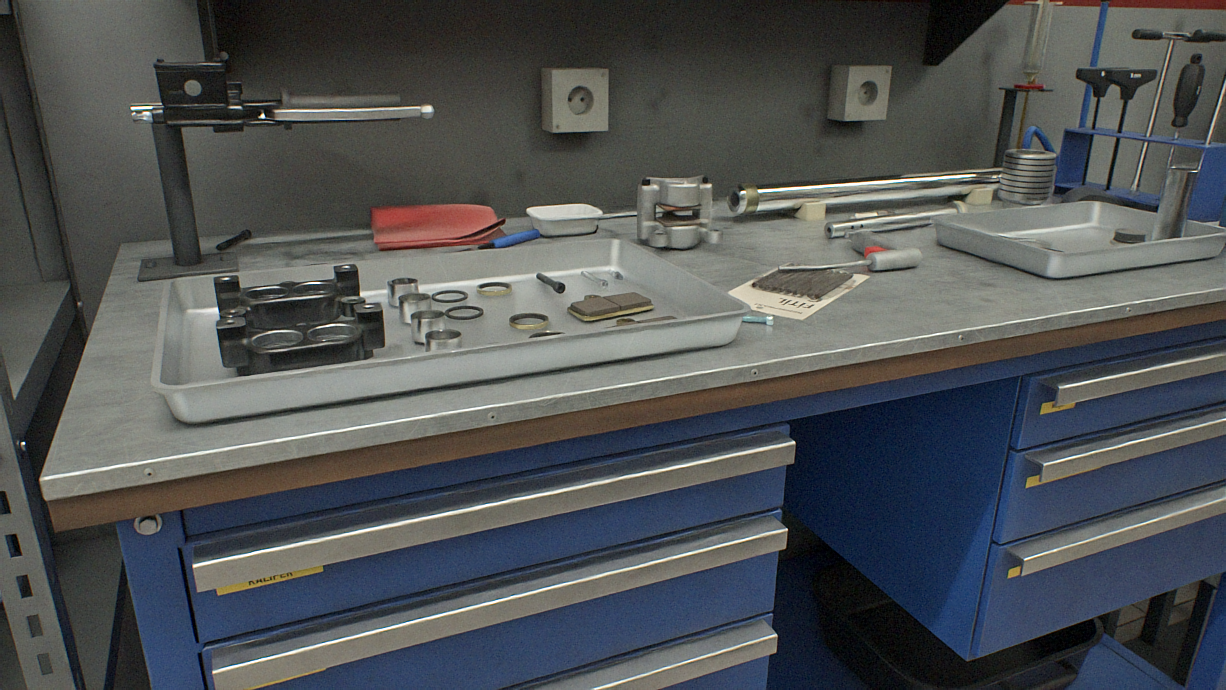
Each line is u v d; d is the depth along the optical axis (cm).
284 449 59.4
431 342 70.4
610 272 95.9
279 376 60.6
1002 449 97.6
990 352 84.8
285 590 66.1
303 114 91.3
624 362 73.1
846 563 155.6
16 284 106.6
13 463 71.2
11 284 106.4
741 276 98.2
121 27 102.4
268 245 108.9
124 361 72.0
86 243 108.2
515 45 121.4
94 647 98.7
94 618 103.4
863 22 142.7
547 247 96.3
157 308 85.1
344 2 111.1
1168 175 107.8
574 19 123.5
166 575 62.0
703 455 76.0
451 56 118.5
